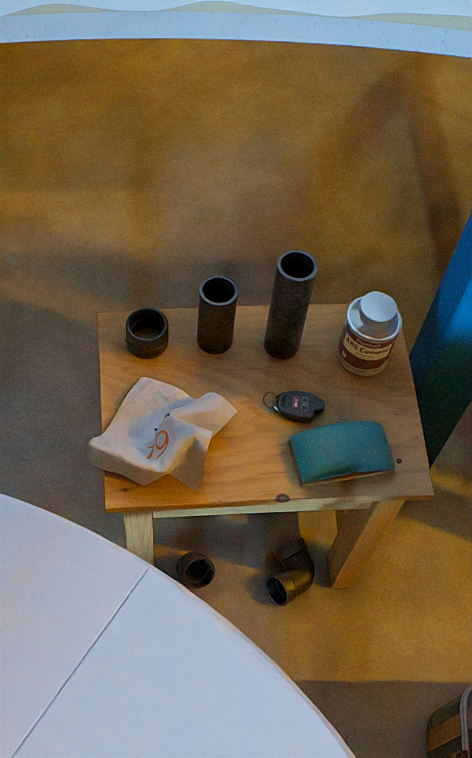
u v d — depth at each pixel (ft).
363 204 5.575
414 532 5.001
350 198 5.589
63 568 2.359
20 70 5.979
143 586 2.342
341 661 4.836
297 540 4.811
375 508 3.852
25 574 2.358
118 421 3.680
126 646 2.305
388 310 3.388
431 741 4.599
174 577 4.973
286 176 5.645
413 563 4.957
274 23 2.903
